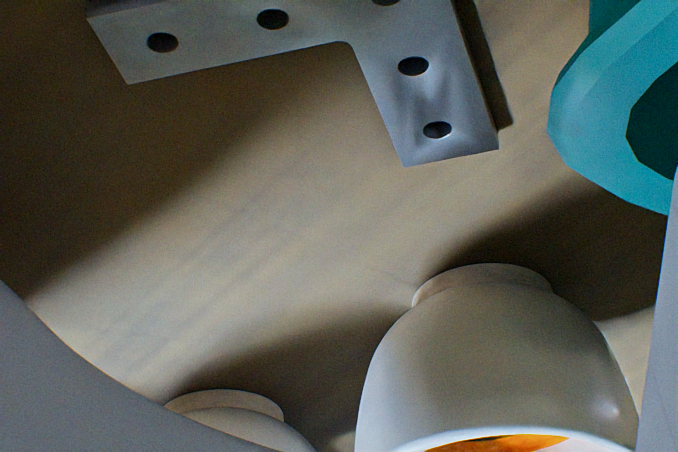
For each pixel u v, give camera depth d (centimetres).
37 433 9.5
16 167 31.9
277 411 40.5
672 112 23.2
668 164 22.6
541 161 32.4
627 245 35.2
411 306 37.0
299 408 40.9
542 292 34.5
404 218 34.0
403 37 28.4
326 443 42.7
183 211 33.4
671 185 22.6
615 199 33.7
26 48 28.9
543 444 36.9
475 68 29.7
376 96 29.8
